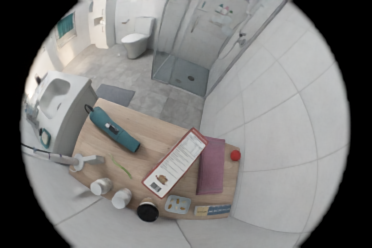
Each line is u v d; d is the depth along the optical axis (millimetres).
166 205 303
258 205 272
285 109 310
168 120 1312
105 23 791
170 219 287
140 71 1458
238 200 392
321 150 100
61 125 215
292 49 214
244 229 207
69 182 157
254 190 338
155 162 362
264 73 477
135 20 980
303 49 133
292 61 241
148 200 257
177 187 351
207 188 370
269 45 405
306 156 164
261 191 300
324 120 100
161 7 851
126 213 222
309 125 175
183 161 258
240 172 478
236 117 696
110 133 297
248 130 537
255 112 517
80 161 237
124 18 962
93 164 267
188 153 270
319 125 125
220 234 197
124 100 1201
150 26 1150
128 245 82
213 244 141
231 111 786
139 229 163
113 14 748
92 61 1217
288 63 273
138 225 182
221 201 375
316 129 139
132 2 627
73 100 266
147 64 1560
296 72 231
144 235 144
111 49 1464
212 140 455
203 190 362
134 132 374
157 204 303
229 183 420
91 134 305
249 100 596
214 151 443
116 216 176
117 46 1545
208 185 378
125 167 318
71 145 306
